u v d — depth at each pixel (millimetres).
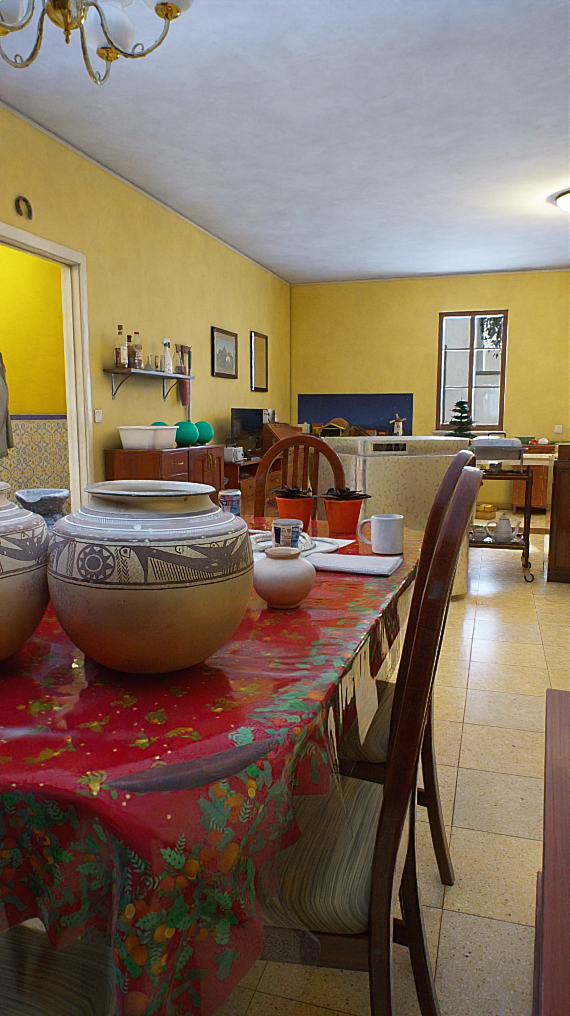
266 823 732
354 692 999
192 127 3886
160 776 675
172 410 5580
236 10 2761
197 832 666
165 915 645
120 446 4831
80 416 4400
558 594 4310
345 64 3186
